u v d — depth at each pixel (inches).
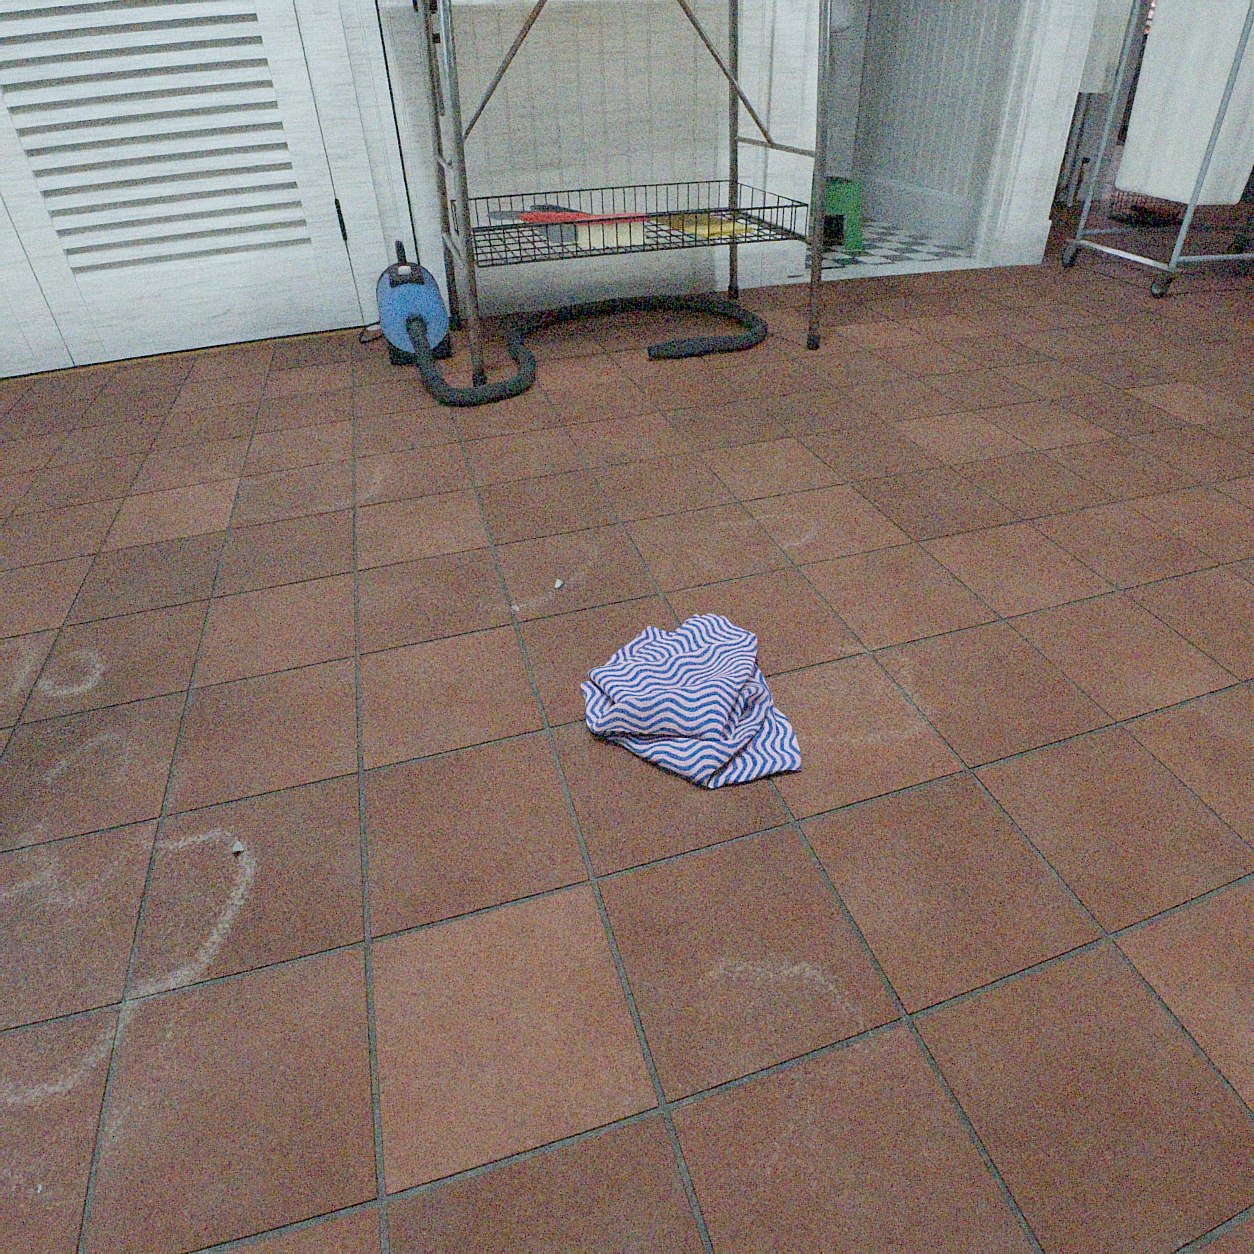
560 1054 22.10
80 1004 23.31
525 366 65.66
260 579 42.73
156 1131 20.37
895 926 25.04
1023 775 30.00
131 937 25.23
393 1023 22.90
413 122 71.00
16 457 57.88
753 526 45.90
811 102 81.67
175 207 69.35
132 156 65.78
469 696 34.60
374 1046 22.42
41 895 26.53
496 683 35.26
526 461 53.78
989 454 53.17
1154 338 74.32
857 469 51.62
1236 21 70.79
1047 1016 22.39
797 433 56.51
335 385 67.52
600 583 41.50
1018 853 27.11
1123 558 42.28
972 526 45.36
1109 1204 18.35
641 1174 19.53
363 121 69.72
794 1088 21.14
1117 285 91.29
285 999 23.52
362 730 33.06
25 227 66.15
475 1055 22.11
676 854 27.65
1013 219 94.99
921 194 113.76
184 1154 19.92
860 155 126.90
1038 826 28.01
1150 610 38.36
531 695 34.56
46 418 64.37
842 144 126.84
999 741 31.50
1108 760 30.44
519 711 33.75
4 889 26.72
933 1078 21.17
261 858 27.81
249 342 78.61
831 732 32.23
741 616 38.84
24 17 57.98
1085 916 24.98
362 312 81.33
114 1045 22.37
